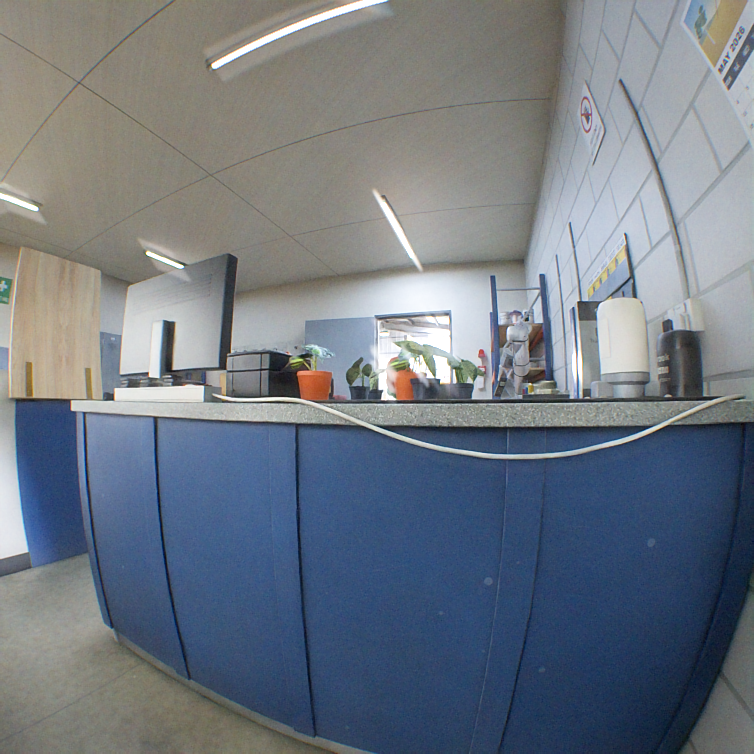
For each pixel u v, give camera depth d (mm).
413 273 4142
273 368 757
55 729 425
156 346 902
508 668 473
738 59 214
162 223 2734
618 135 796
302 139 1881
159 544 747
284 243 3444
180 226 2846
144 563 783
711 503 389
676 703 354
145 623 794
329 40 1132
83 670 694
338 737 577
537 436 489
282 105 1559
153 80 1179
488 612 502
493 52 1153
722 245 453
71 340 1589
